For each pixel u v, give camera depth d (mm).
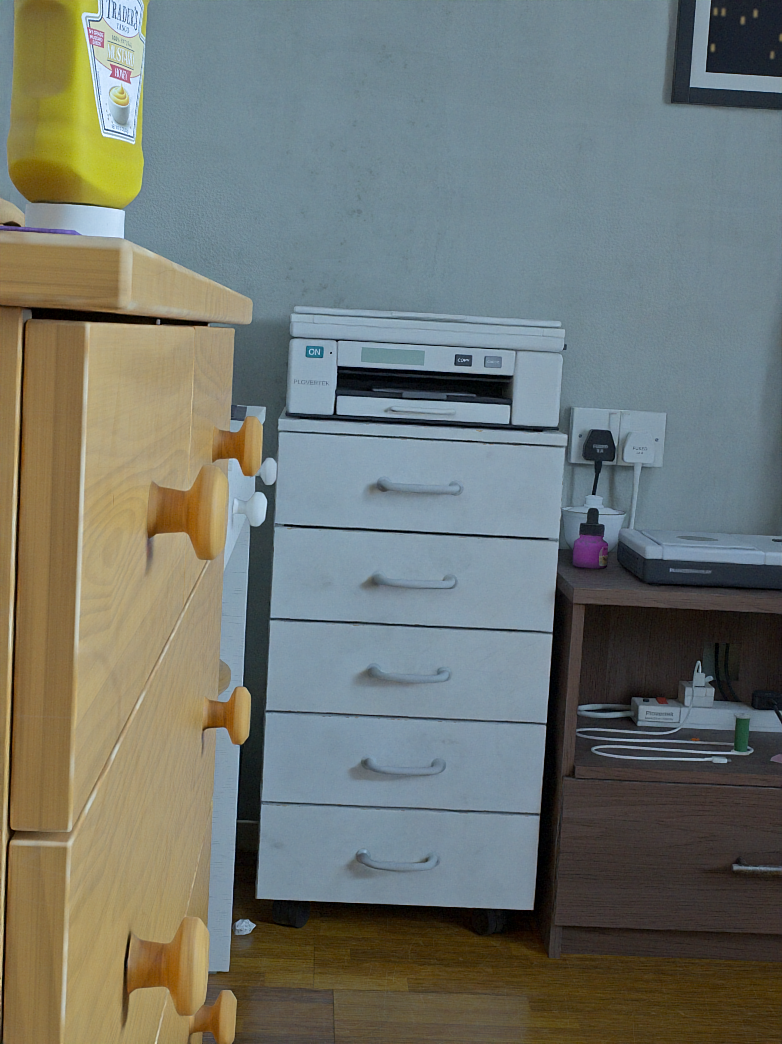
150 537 662
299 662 2273
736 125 2618
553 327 2275
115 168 704
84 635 486
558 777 2311
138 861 690
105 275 452
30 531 470
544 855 2403
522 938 2388
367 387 2386
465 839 2312
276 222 2607
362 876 2312
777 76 2604
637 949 2341
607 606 2644
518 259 2629
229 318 950
